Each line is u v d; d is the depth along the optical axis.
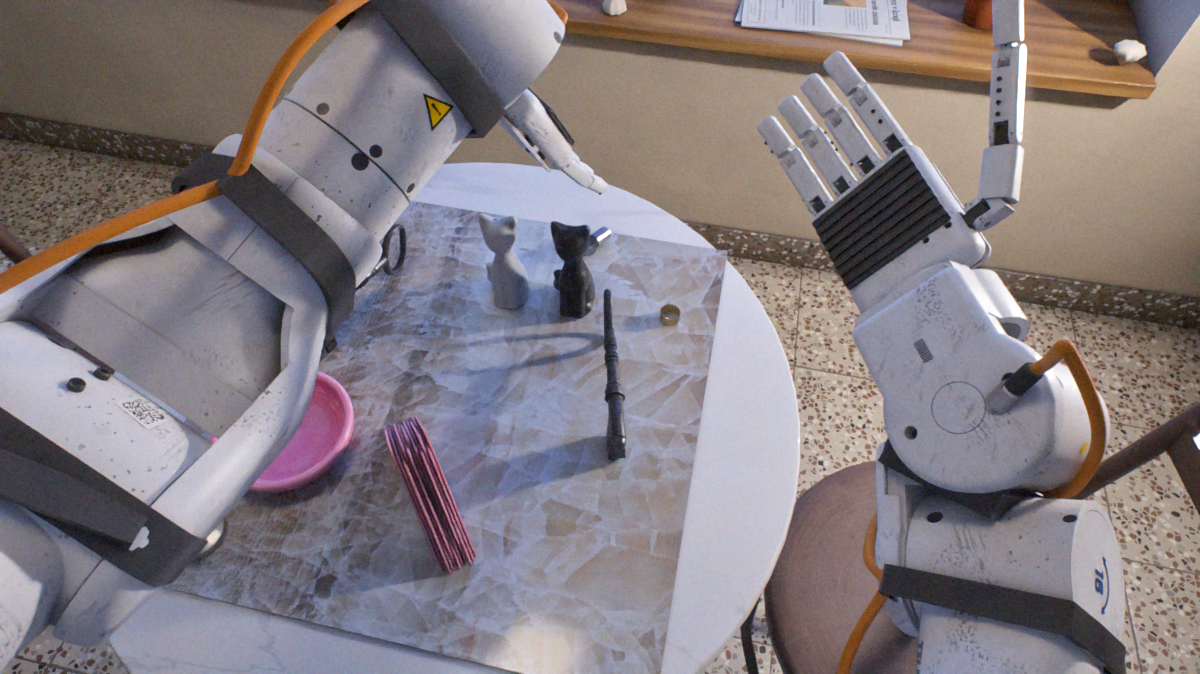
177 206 0.304
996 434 0.358
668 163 1.652
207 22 1.634
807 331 1.694
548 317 0.781
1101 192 1.473
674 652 0.588
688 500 0.662
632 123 1.589
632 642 0.590
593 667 0.580
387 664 0.585
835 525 0.944
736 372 0.741
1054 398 0.346
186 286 0.326
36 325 0.325
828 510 0.955
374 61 0.344
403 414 0.714
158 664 0.587
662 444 0.693
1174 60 1.251
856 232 0.478
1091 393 0.337
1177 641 1.300
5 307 0.294
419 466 0.615
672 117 1.554
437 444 0.695
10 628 0.258
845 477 0.980
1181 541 1.403
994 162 0.426
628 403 0.719
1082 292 1.675
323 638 0.596
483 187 0.901
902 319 0.402
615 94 1.541
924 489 0.424
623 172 1.701
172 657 0.590
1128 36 1.345
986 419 0.363
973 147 1.456
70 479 0.272
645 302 0.792
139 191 1.981
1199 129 1.334
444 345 0.761
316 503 0.661
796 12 1.393
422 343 0.763
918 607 0.397
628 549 0.634
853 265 0.474
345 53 0.346
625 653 0.585
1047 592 0.349
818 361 1.646
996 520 0.378
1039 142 1.418
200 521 0.296
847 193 0.490
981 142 1.444
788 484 0.670
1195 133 1.341
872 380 1.617
